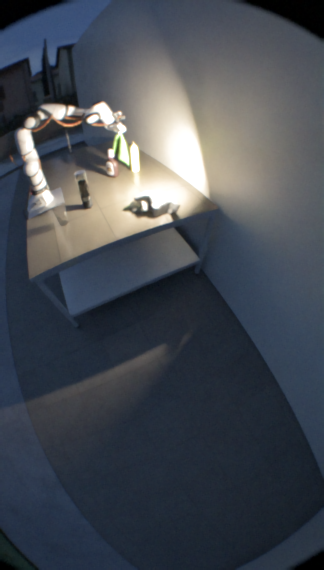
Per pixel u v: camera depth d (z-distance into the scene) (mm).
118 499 845
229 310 1613
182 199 1174
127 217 1079
